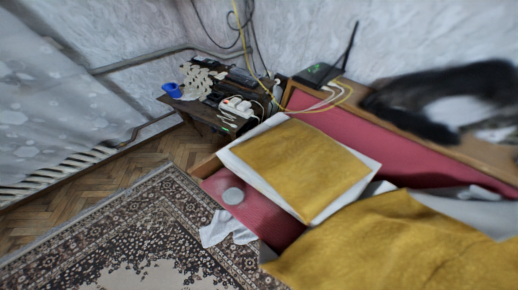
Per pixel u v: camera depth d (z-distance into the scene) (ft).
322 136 1.612
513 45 1.038
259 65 2.686
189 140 4.176
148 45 2.456
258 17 2.014
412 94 1.258
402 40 1.349
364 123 1.710
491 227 1.154
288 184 1.339
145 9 2.119
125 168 3.661
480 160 1.268
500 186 1.341
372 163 1.767
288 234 1.987
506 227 1.098
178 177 3.556
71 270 2.583
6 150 2.015
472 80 1.006
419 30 1.244
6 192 2.516
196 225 3.020
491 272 1.221
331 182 1.339
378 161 1.953
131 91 2.824
